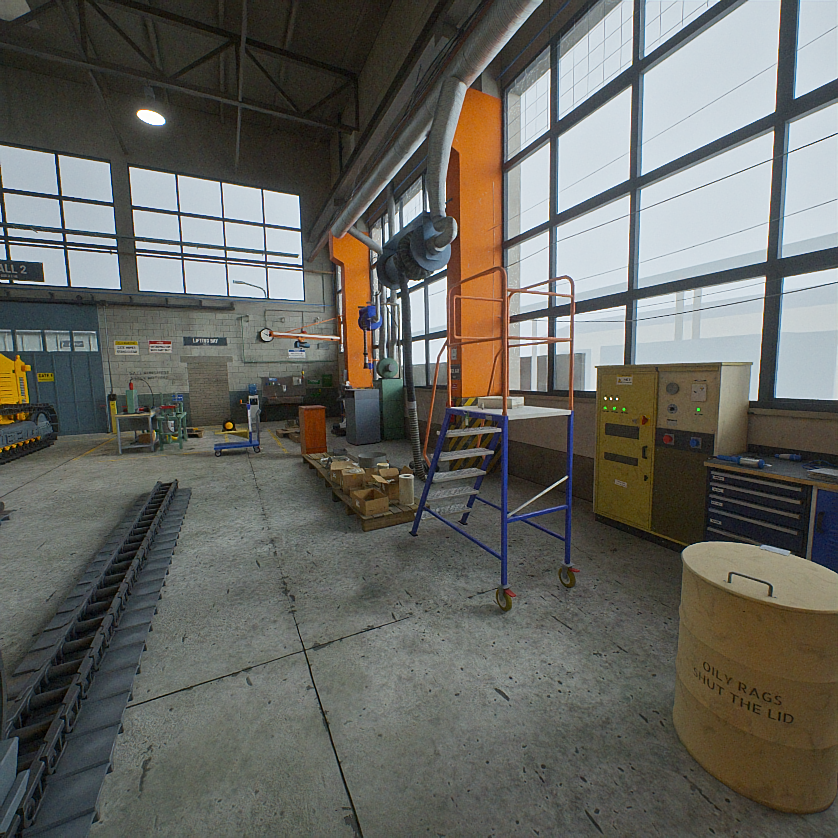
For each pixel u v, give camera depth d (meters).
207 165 12.501
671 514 3.417
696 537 3.239
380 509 4.153
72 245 11.186
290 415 14.346
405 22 8.283
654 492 3.544
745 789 1.442
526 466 5.786
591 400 4.633
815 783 1.368
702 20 3.336
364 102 10.752
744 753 1.436
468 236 5.652
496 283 5.944
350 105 11.822
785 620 1.332
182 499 4.965
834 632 1.306
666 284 3.780
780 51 2.895
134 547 3.396
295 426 11.405
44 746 1.488
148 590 2.827
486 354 5.971
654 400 3.486
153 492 4.851
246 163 12.999
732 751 1.463
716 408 3.042
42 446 9.167
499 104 5.701
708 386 3.102
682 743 1.661
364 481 4.869
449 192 5.759
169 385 12.551
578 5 4.451
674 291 3.717
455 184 5.603
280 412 14.178
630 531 3.815
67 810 1.371
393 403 9.456
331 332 14.769
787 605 1.326
